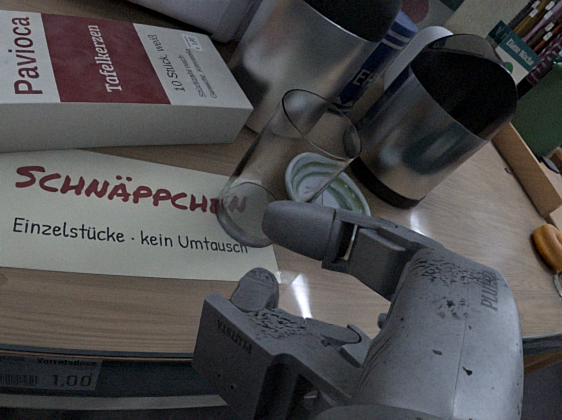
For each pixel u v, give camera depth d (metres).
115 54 0.280
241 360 0.107
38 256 0.209
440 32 0.551
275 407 0.105
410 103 0.381
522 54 0.752
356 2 0.288
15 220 0.213
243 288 0.135
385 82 0.626
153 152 0.305
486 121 0.356
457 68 0.340
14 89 0.211
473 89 0.339
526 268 0.565
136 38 0.306
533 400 1.647
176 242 0.267
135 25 0.317
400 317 0.093
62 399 0.593
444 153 0.388
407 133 0.390
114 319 0.214
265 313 0.121
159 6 0.402
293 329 0.115
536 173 0.794
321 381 0.093
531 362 0.773
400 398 0.071
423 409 0.068
